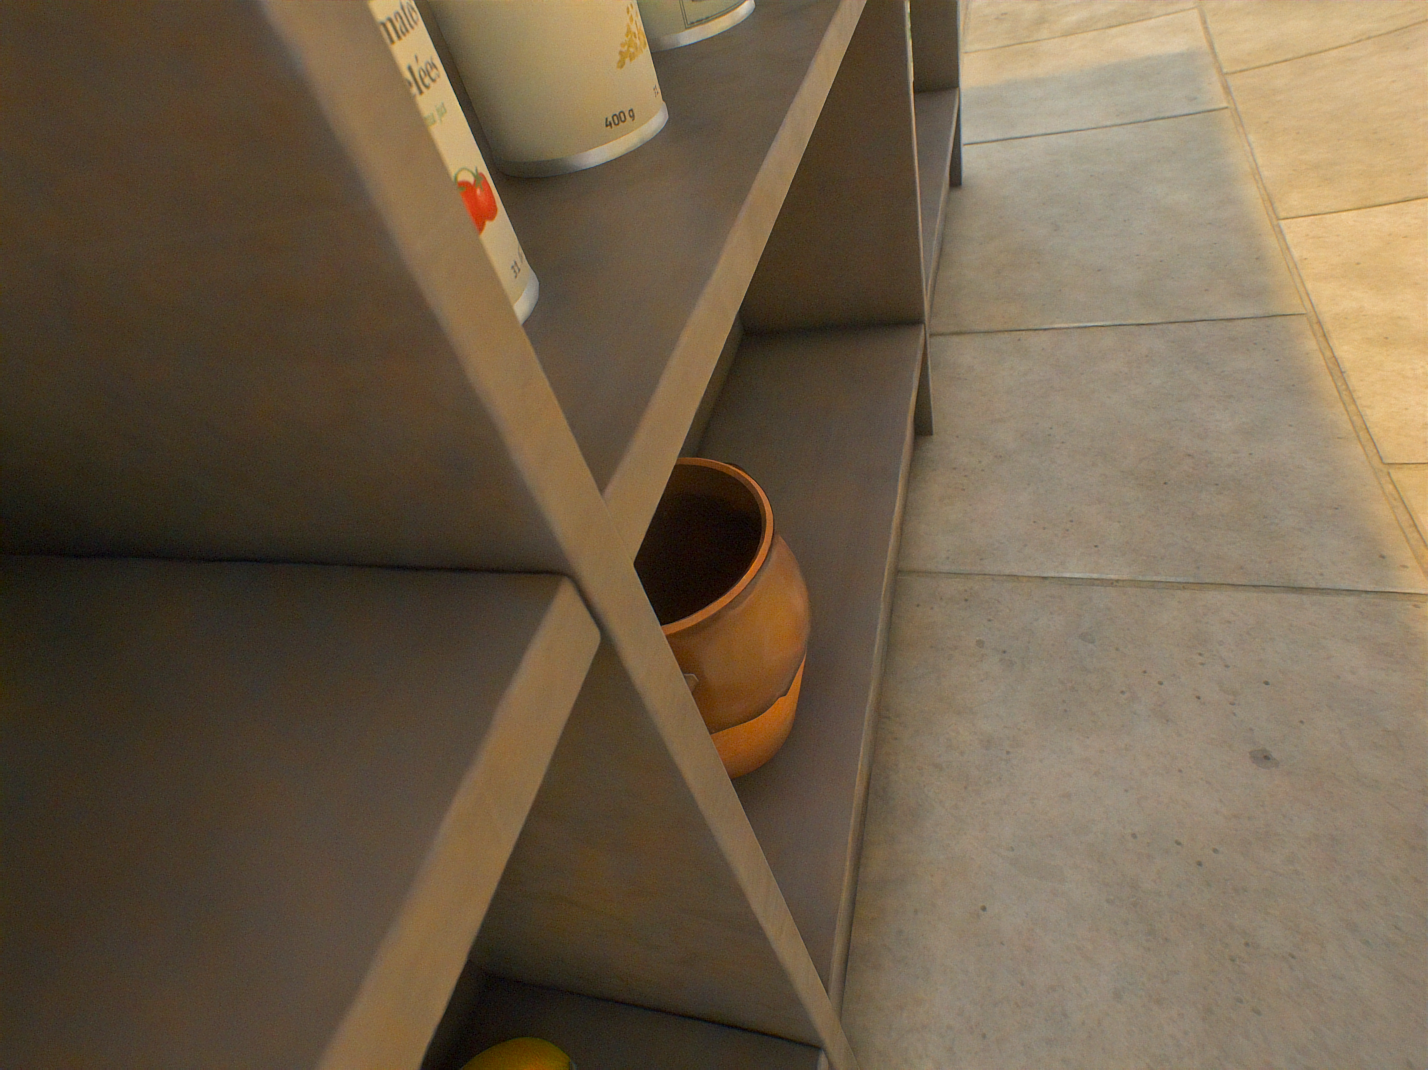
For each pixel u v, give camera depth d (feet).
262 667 0.550
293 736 0.503
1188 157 4.075
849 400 2.482
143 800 0.494
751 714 1.425
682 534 1.720
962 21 6.226
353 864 0.433
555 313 0.819
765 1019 1.292
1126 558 2.466
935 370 3.304
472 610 0.547
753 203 0.928
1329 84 4.234
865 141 2.331
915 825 2.032
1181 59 4.876
